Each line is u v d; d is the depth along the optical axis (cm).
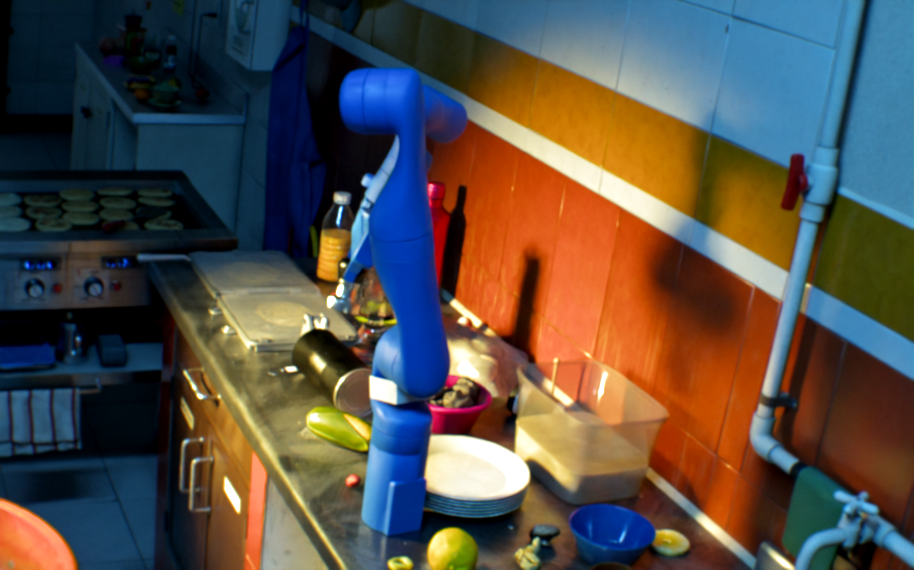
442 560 184.5
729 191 208.9
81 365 324.8
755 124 202.2
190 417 290.3
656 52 226.5
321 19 382.6
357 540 195.7
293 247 386.6
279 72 381.4
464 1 295.1
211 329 267.3
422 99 173.4
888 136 176.3
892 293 175.5
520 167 272.9
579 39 250.0
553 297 261.7
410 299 183.3
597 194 245.8
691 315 219.3
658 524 213.3
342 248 301.7
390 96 169.4
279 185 391.5
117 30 675.8
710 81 212.6
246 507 250.0
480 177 289.7
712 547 207.8
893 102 175.1
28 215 321.1
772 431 196.8
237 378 245.6
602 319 245.1
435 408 229.8
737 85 206.0
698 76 215.5
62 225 314.3
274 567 244.0
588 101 247.7
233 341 263.0
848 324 183.9
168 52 504.6
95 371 322.7
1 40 716.7
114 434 402.8
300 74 380.7
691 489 219.8
